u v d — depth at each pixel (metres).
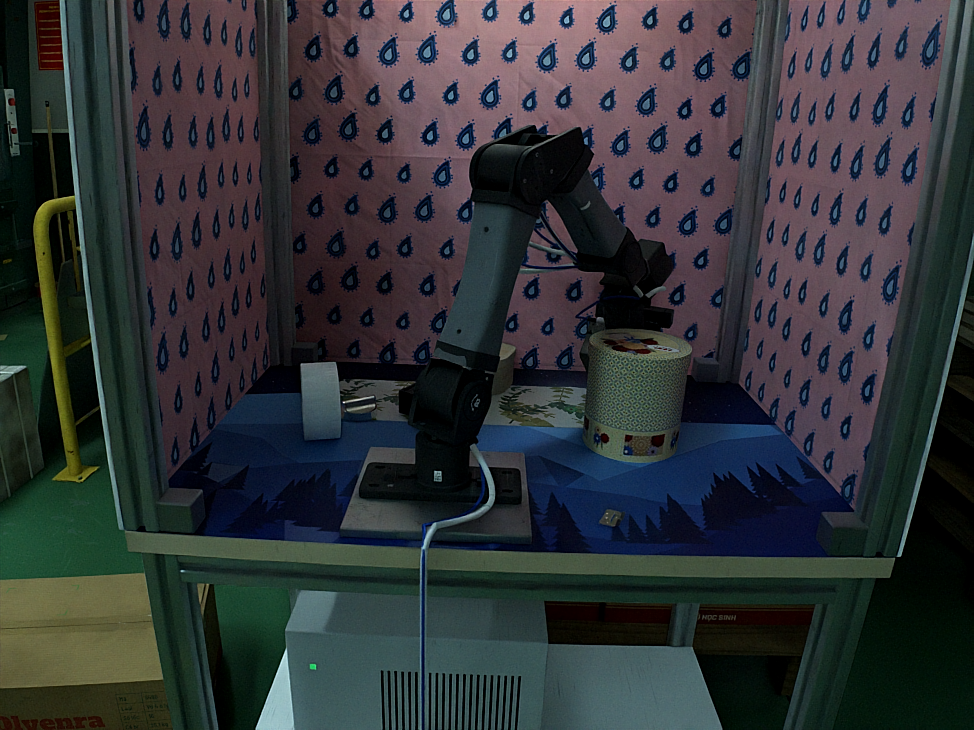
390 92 1.186
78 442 2.749
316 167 1.223
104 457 2.642
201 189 0.940
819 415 0.972
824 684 0.829
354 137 1.208
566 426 1.081
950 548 2.250
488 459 0.940
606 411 0.970
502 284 0.812
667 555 0.763
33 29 4.496
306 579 0.785
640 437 0.961
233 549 0.762
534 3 1.143
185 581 0.787
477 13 1.148
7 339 3.954
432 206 1.243
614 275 1.061
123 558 2.039
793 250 1.078
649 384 0.938
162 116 0.810
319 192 1.236
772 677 1.682
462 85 1.183
